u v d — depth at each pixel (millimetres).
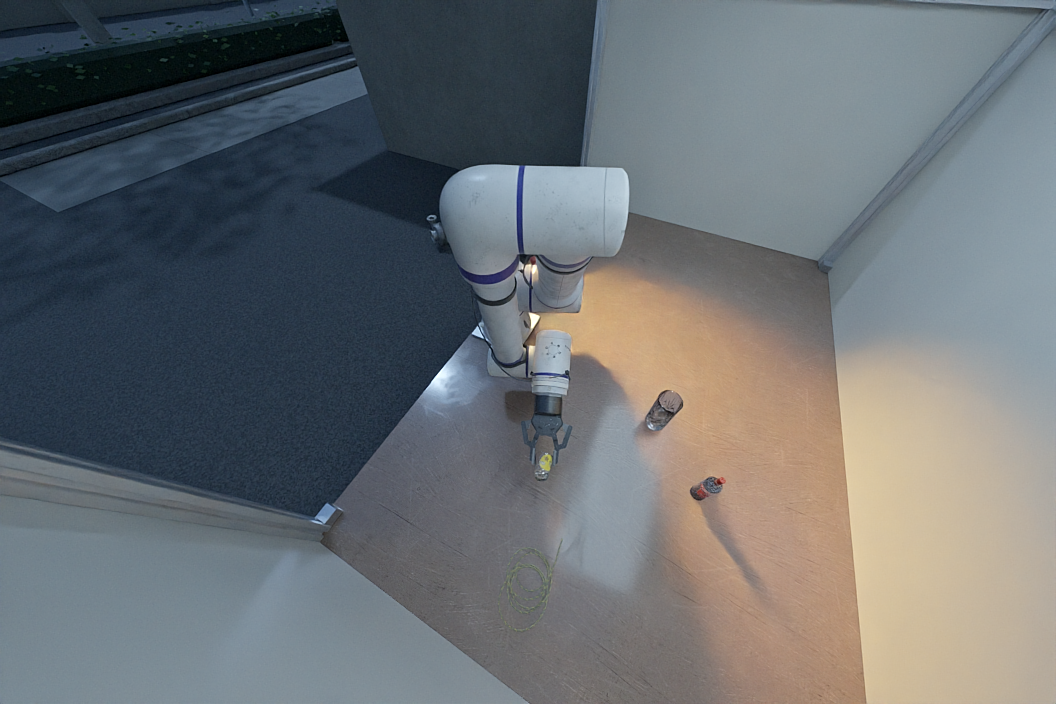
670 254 1528
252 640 349
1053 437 532
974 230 821
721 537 820
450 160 3615
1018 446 571
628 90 1362
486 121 3079
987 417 634
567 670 672
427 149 3655
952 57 945
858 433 928
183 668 271
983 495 592
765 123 1238
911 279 960
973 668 518
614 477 908
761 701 646
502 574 771
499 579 765
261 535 632
